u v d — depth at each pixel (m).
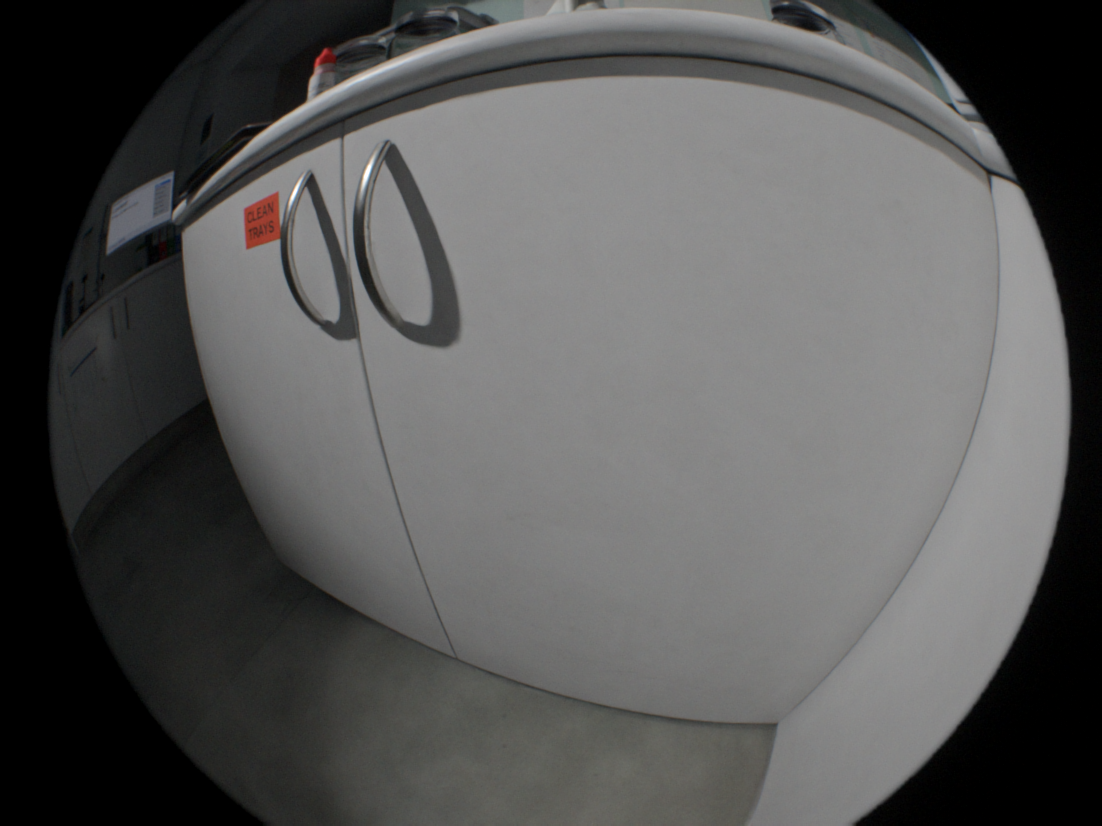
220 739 0.323
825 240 0.193
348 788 0.378
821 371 0.227
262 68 1.053
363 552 0.518
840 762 0.183
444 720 0.572
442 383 0.333
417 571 0.482
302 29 0.849
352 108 0.239
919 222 0.157
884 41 0.273
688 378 0.262
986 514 0.146
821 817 0.114
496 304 0.286
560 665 0.476
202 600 0.685
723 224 0.213
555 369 0.292
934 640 0.158
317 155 0.277
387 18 1.371
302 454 0.470
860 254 0.187
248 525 0.987
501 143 0.233
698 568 0.327
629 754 0.509
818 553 0.280
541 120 0.218
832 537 0.270
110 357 0.853
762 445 0.262
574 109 0.209
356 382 0.370
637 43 0.166
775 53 0.138
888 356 0.203
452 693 0.629
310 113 0.239
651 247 0.235
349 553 0.539
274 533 0.659
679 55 0.174
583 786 0.454
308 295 0.348
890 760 0.099
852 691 0.259
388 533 0.466
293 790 0.309
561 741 0.543
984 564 0.128
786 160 0.181
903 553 0.249
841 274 0.197
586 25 0.161
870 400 0.220
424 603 0.519
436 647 0.586
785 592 0.308
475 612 0.478
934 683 0.121
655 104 0.192
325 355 0.372
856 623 0.295
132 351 1.006
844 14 0.291
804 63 0.134
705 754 0.484
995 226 0.113
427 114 0.236
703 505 0.299
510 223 0.257
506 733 0.557
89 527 0.621
